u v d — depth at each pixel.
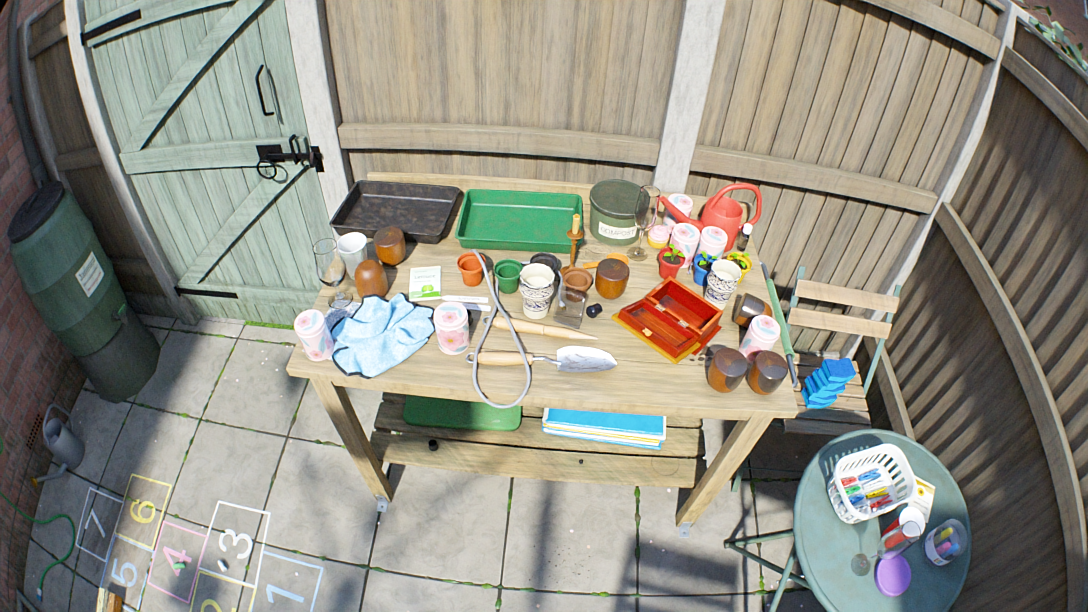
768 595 1.619
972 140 1.277
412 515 1.782
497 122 1.512
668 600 1.618
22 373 1.477
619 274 1.297
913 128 1.354
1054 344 0.946
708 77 1.298
